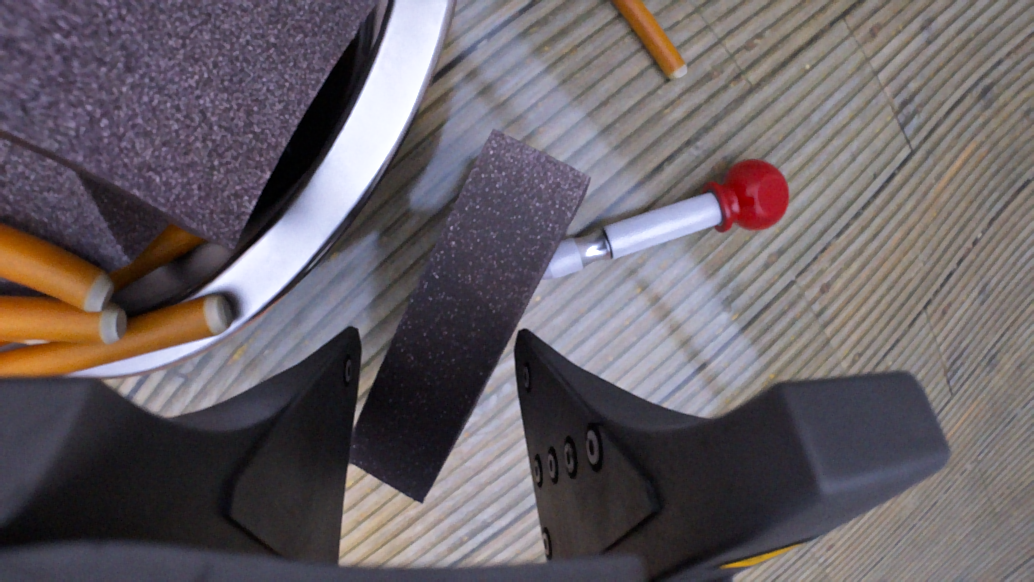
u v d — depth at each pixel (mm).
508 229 124
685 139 205
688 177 209
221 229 85
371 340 202
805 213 222
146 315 103
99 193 82
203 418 64
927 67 218
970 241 248
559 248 195
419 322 129
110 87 62
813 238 226
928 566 315
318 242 114
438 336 129
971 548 323
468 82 186
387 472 136
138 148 68
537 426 123
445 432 133
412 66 109
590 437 83
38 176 77
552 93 192
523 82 190
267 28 82
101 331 89
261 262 113
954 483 296
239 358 194
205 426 57
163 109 70
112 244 87
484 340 128
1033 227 257
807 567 280
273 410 74
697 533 52
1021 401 293
